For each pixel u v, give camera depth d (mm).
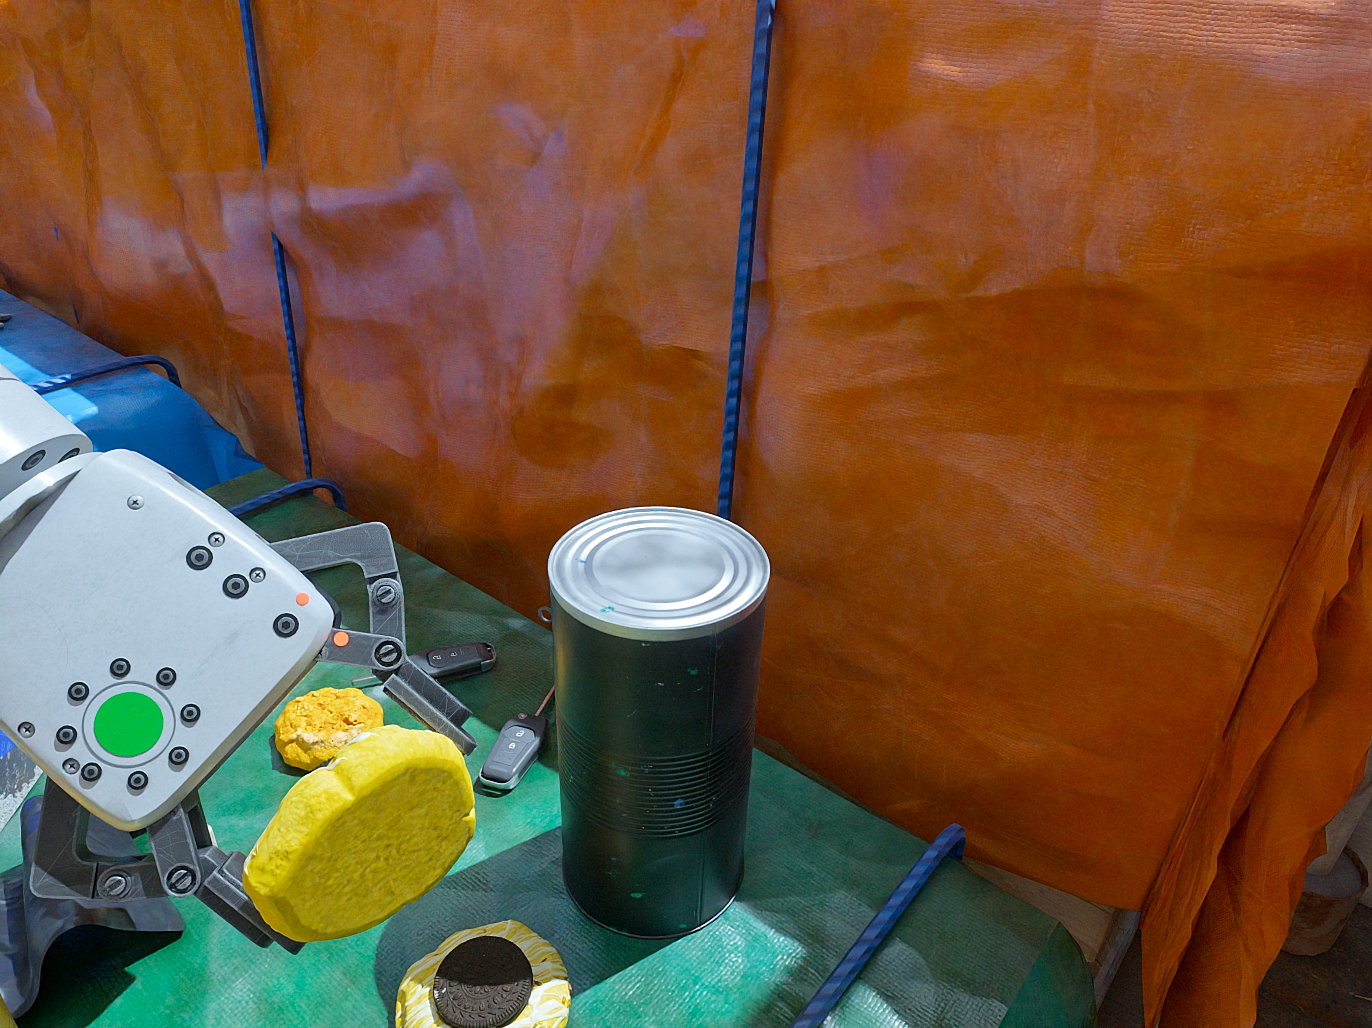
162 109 999
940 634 631
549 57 645
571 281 714
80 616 316
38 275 1348
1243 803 524
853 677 691
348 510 1029
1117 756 583
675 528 477
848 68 541
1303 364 440
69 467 320
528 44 652
